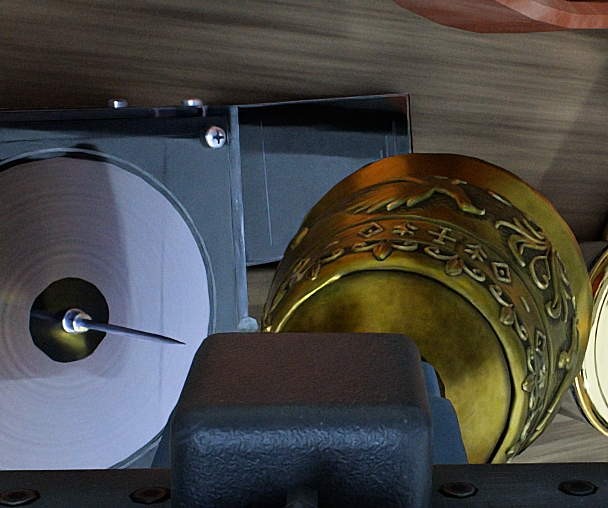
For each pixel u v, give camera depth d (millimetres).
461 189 288
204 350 143
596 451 603
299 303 253
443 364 246
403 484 128
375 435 127
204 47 427
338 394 130
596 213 588
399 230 264
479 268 260
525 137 548
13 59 379
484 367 251
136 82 409
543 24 319
